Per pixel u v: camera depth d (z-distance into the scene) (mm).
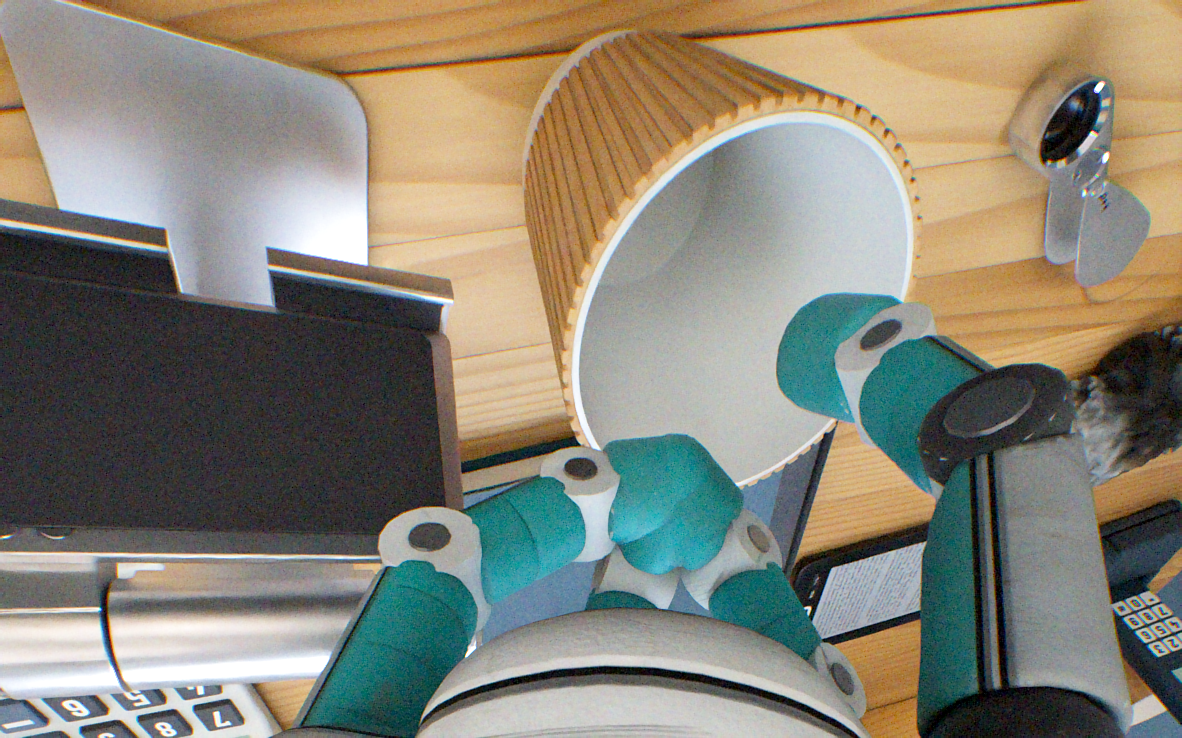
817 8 210
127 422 167
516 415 297
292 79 184
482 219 230
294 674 183
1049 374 83
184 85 179
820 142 173
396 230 225
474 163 216
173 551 163
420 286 195
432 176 216
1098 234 279
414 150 209
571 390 175
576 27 197
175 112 183
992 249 300
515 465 312
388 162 209
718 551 134
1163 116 273
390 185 214
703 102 141
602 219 146
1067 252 307
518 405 293
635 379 237
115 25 167
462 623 110
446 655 104
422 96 199
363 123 196
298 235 214
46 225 158
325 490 181
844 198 182
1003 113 253
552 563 125
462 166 216
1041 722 62
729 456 226
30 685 157
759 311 230
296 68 183
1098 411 374
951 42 229
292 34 180
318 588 180
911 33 223
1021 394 83
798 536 397
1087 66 248
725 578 136
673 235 250
